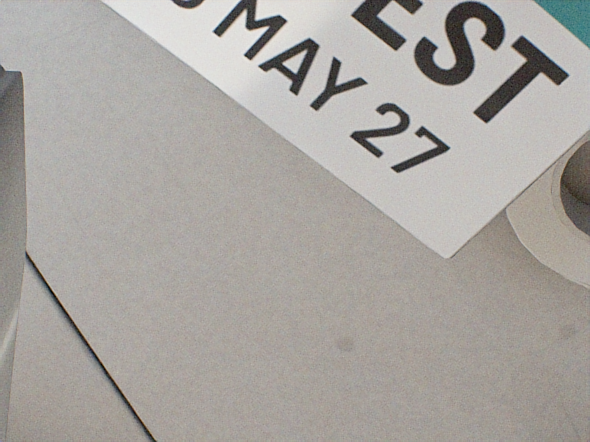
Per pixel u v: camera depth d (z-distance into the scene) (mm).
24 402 381
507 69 231
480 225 247
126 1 231
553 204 332
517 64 230
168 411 377
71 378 374
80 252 352
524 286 345
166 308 359
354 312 354
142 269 353
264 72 236
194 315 359
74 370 373
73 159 338
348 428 374
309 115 239
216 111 327
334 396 369
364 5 228
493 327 352
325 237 343
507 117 236
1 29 321
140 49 321
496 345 355
